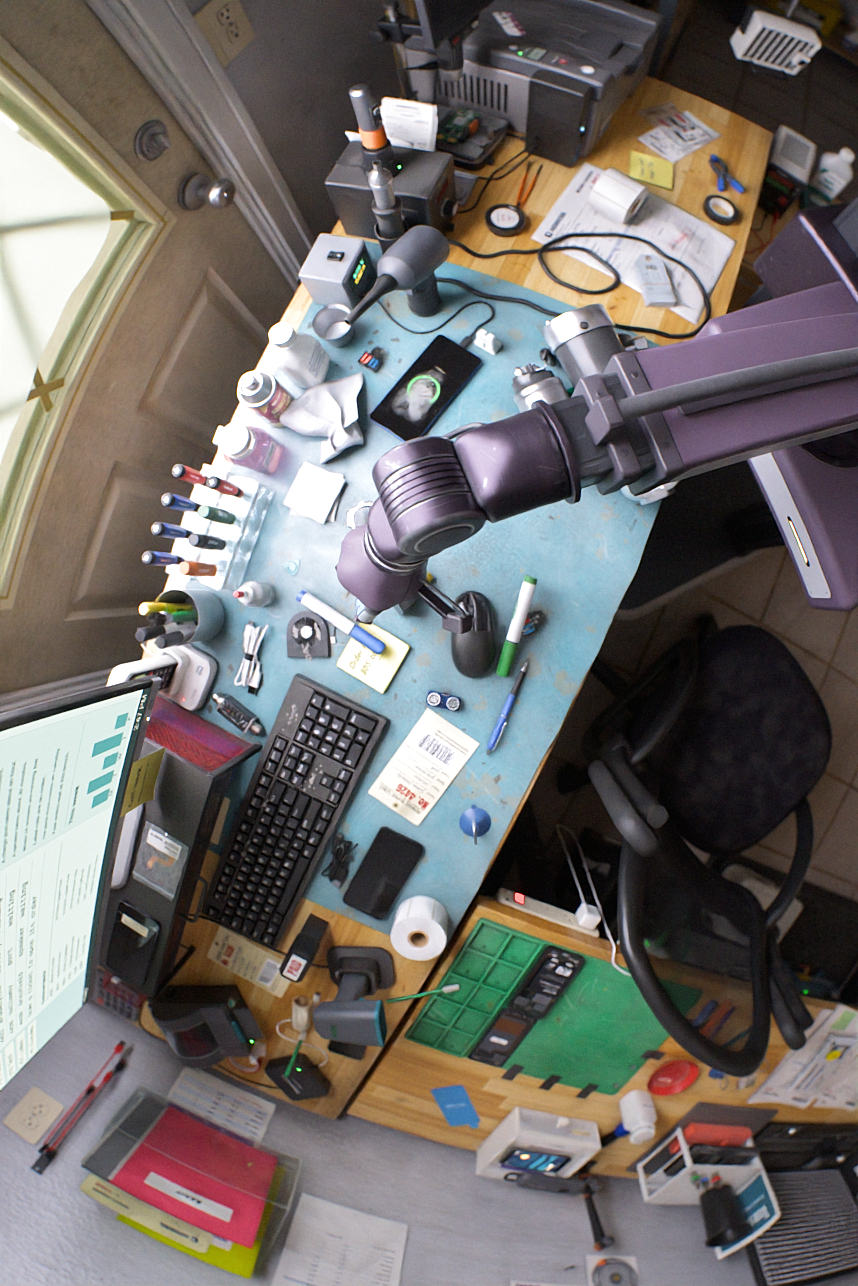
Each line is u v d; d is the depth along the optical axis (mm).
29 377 540
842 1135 823
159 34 293
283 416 704
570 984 834
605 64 465
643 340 630
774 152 633
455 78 485
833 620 1446
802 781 1042
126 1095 784
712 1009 670
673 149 614
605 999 833
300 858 812
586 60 468
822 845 1538
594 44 454
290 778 797
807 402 329
